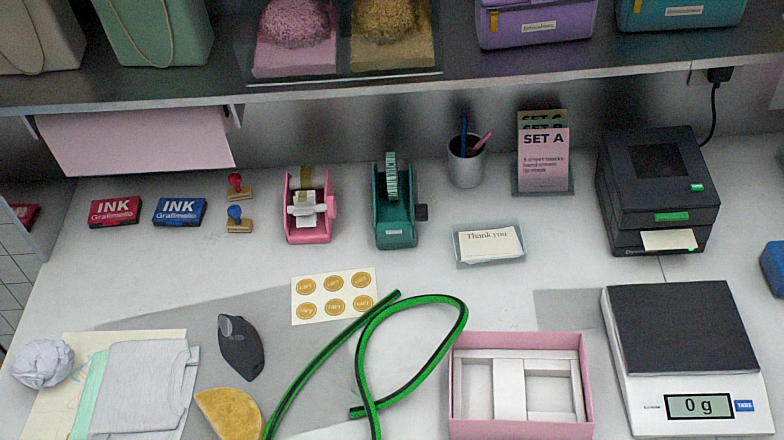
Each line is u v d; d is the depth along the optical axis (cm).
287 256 141.7
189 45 118.5
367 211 147.5
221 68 120.9
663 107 146.8
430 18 122.0
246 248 143.8
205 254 143.6
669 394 114.1
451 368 116.2
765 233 136.4
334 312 132.3
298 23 115.8
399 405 120.0
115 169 137.8
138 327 134.0
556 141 142.7
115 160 136.2
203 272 140.8
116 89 119.2
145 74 121.2
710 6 114.0
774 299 127.5
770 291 128.6
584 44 117.3
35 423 123.7
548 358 120.0
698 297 122.3
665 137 135.5
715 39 115.2
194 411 122.5
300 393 122.9
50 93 119.7
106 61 124.1
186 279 140.1
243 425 117.0
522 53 117.2
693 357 115.5
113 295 139.1
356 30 120.9
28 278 188.2
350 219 146.5
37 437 122.1
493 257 134.8
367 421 118.7
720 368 114.1
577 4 113.1
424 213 133.6
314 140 152.0
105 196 155.8
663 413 113.4
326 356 125.8
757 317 125.6
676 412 113.2
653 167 130.9
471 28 122.5
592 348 124.0
